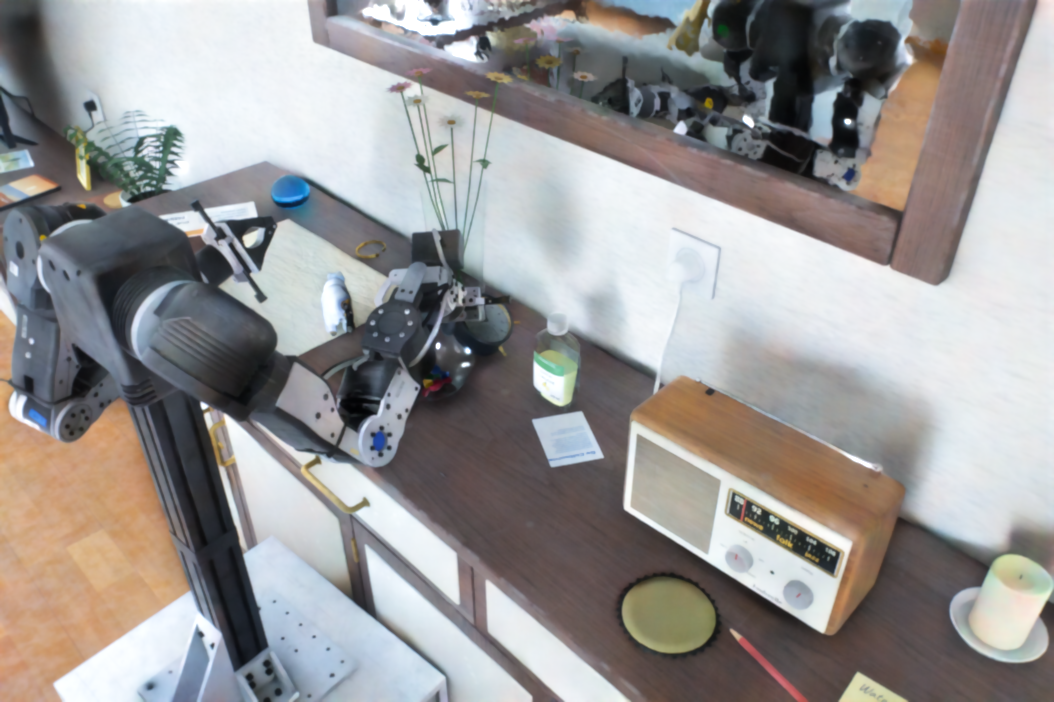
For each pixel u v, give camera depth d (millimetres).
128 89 2590
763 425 1035
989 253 954
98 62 2677
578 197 1387
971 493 1094
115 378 929
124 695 1353
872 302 1084
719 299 1262
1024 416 1002
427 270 1102
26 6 2950
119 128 2784
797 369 1212
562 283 1504
